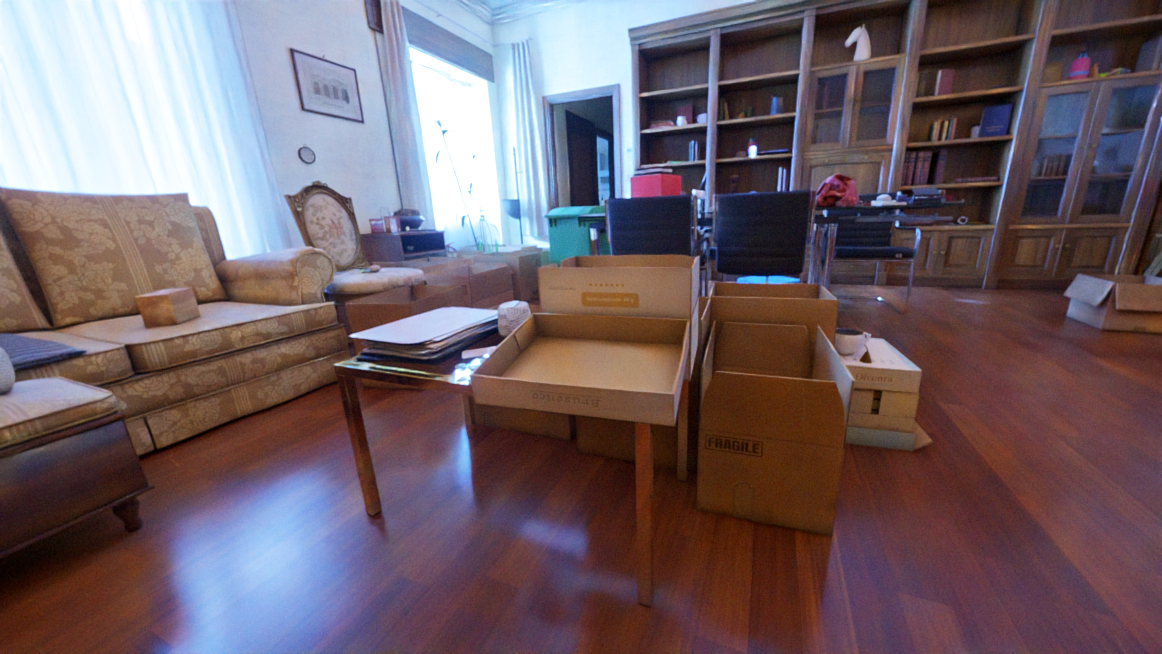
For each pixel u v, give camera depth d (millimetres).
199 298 1906
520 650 721
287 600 833
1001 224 3372
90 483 946
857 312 2898
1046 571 837
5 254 1450
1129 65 3113
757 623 753
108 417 959
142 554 965
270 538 1000
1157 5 2989
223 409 1552
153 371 1394
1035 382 1696
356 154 3508
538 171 5179
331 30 3246
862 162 3642
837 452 885
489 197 5395
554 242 3589
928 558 877
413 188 3936
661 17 4266
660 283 755
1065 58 3230
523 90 4974
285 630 772
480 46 4849
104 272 1634
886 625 741
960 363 1923
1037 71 3072
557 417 1372
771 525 984
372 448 1382
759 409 916
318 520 1055
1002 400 1554
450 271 2827
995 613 755
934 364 1922
